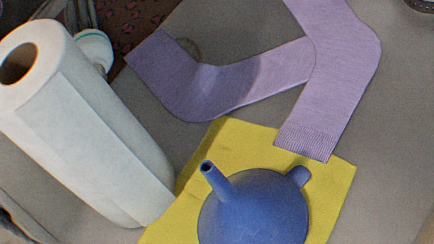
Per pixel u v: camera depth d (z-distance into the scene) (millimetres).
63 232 507
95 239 503
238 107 576
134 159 442
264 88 586
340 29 622
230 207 444
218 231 460
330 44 611
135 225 500
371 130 559
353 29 622
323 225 508
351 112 568
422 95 579
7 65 343
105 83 408
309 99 577
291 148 547
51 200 526
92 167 403
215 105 577
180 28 640
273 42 621
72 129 363
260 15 644
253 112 574
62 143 363
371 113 569
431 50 608
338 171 535
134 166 446
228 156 547
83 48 556
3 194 527
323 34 618
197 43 626
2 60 338
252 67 601
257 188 471
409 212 514
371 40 615
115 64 616
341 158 544
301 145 548
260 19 640
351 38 614
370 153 546
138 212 484
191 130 565
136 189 462
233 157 546
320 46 609
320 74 590
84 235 506
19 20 674
